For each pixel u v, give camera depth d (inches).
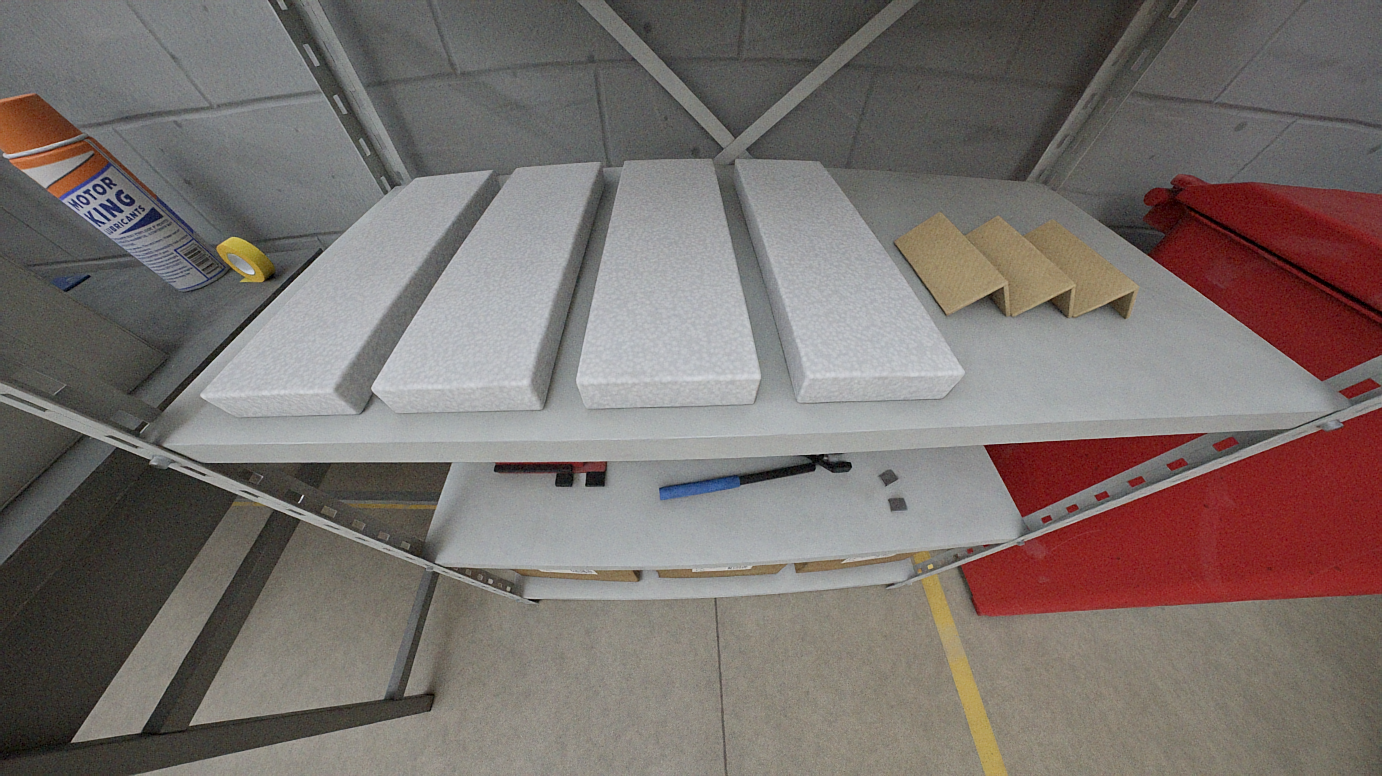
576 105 17.85
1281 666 30.13
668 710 30.90
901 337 9.26
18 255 21.30
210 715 29.04
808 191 14.65
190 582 36.09
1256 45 14.71
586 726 30.09
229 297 18.21
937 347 9.05
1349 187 20.07
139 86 15.01
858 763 28.17
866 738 29.21
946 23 15.05
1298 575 13.40
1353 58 14.75
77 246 21.24
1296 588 13.58
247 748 16.13
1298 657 30.47
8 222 19.43
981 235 13.45
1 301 10.46
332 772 27.25
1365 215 12.29
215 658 15.29
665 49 16.08
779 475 23.55
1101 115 16.07
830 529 21.92
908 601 35.95
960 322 11.43
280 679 31.11
